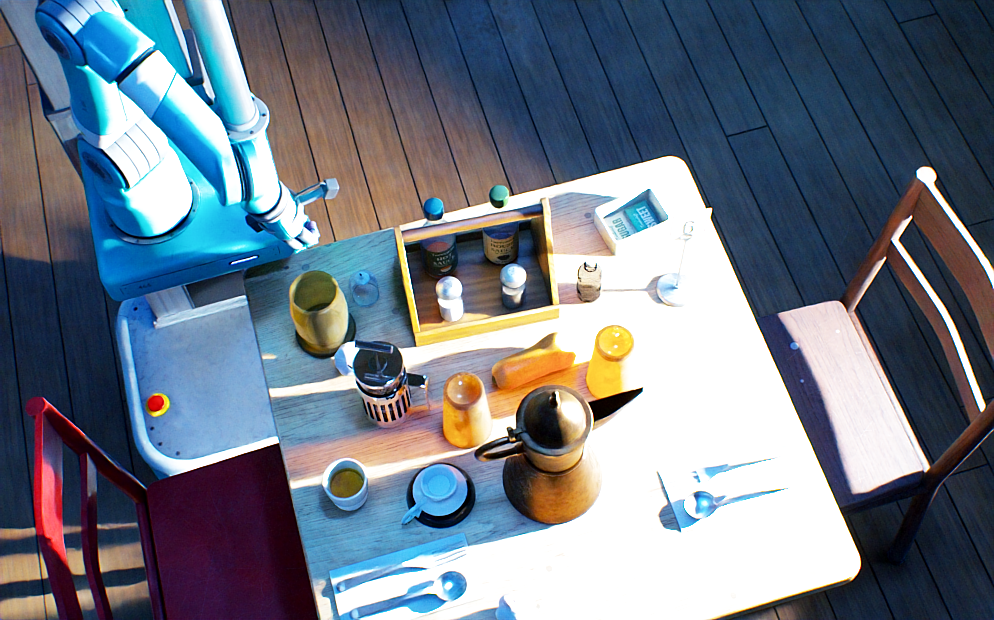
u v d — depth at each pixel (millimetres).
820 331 2306
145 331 2595
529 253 2056
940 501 2626
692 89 3153
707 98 3142
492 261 2031
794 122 3095
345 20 3295
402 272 1896
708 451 1891
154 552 2184
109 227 1972
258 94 3189
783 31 3232
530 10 3292
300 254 2078
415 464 1896
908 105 3109
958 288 2863
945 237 2012
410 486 1861
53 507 1851
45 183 3079
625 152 3069
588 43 3233
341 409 1943
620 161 3057
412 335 2000
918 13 3246
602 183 2125
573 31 3254
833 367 2271
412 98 3167
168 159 1905
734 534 1829
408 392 1881
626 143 3081
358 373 1806
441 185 3040
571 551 1825
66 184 3076
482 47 3238
